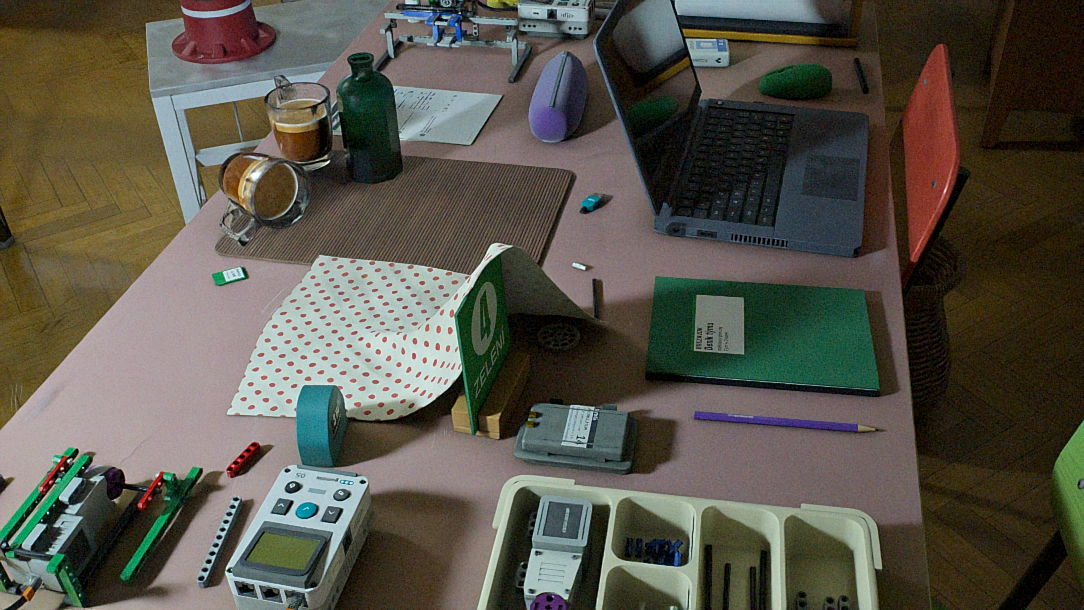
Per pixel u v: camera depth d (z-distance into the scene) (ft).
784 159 4.135
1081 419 6.304
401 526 2.713
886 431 2.941
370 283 3.588
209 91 6.556
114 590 2.572
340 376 3.194
